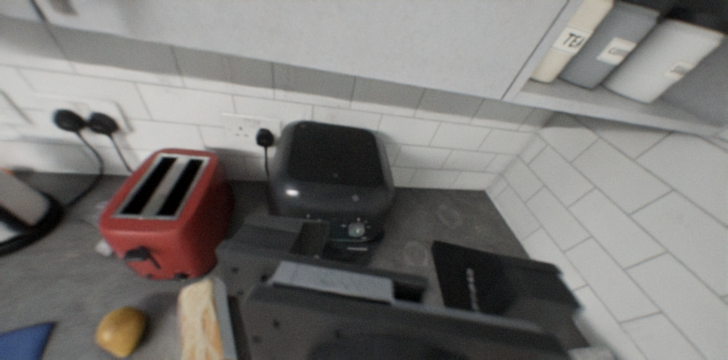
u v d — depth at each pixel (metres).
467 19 0.249
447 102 0.679
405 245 0.741
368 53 0.259
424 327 0.068
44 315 0.448
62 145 0.603
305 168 0.438
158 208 0.445
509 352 0.068
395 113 0.680
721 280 0.457
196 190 0.491
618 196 0.609
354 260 0.576
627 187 0.593
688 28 0.386
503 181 0.955
